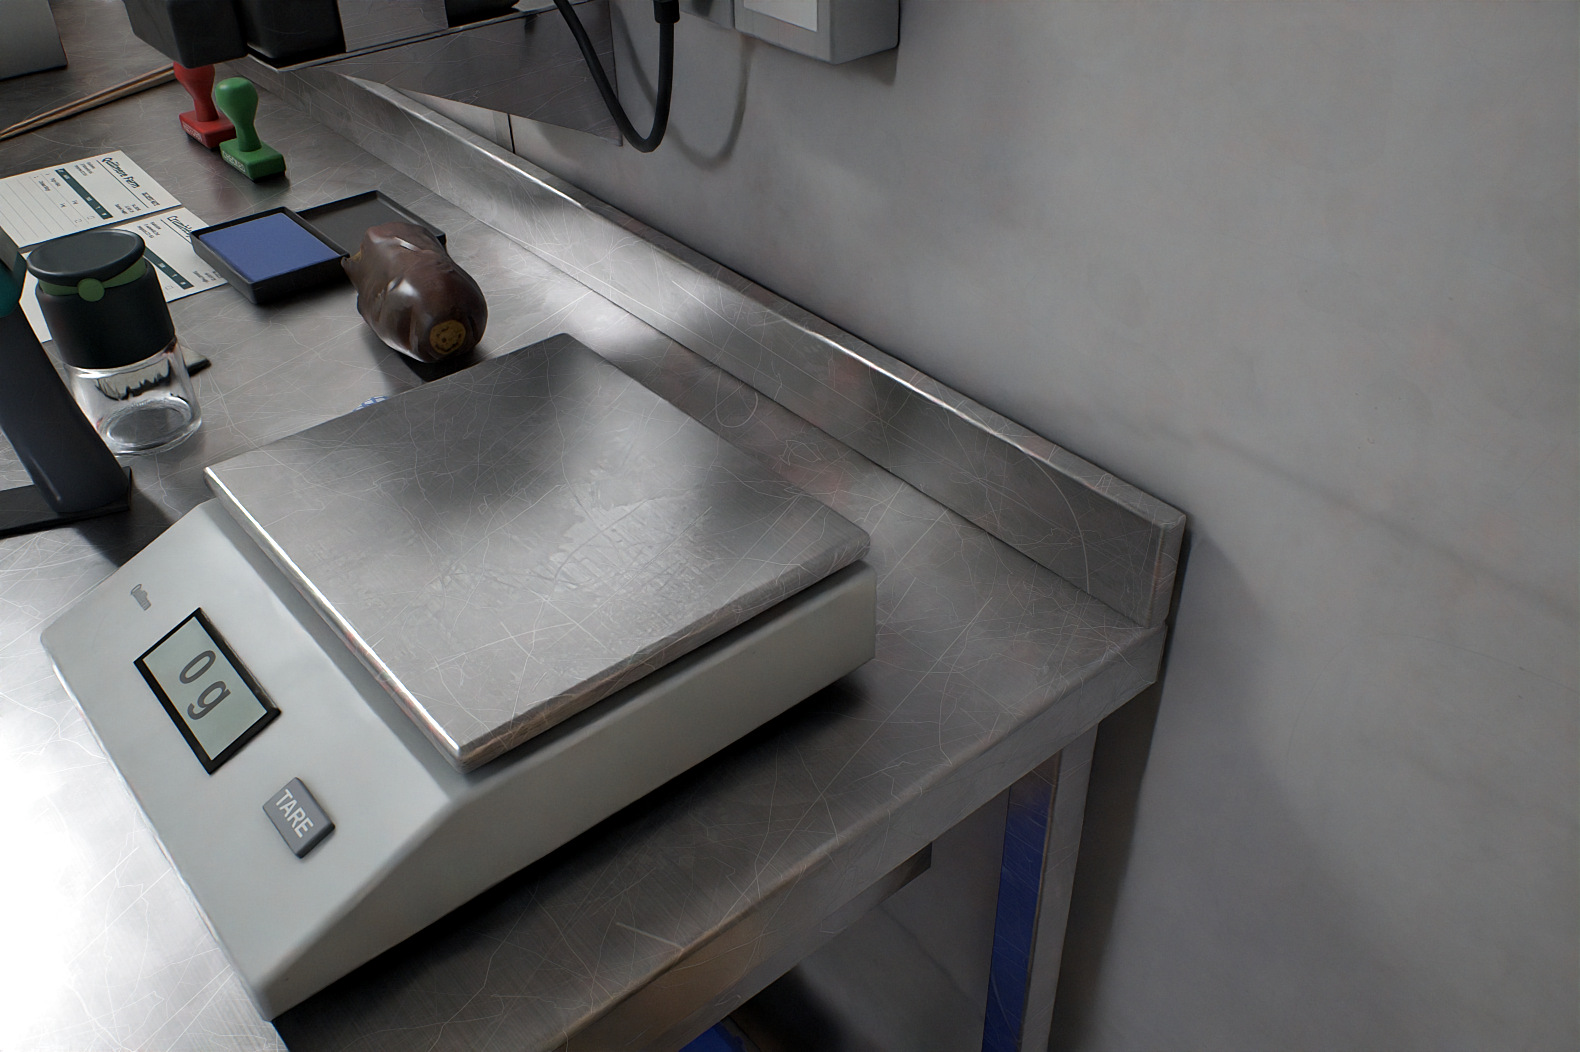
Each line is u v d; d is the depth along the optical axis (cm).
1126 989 79.9
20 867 53.1
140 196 106.2
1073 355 62.8
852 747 57.5
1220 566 61.0
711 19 66.9
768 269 79.0
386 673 50.0
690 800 55.3
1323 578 56.8
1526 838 54.1
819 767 56.6
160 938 50.3
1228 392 56.8
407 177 108.5
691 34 75.7
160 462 76.0
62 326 71.3
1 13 126.8
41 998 48.4
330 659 53.2
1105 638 62.7
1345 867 62.4
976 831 85.8
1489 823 55.2
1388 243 48.6
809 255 75.4
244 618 56.2
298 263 92.8
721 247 81.8
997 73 59.6
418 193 105.9
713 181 79.7
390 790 48.3
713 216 81.2
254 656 54.7
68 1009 48.0
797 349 76.0
